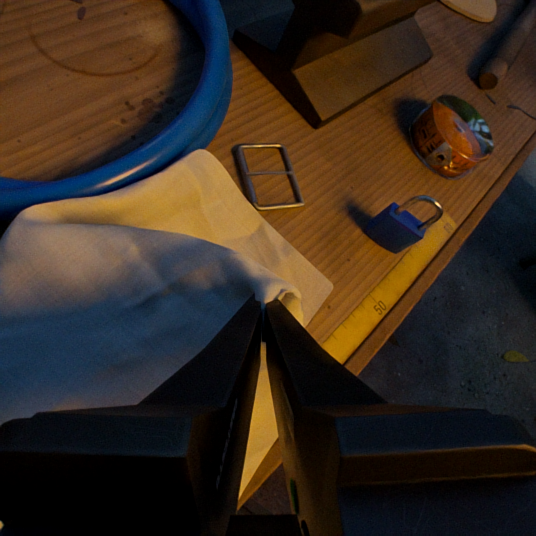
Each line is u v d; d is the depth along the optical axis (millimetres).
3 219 178
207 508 61
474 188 332
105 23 262
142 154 200
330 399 73
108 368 140
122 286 147
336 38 275
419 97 349
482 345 1337
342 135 298
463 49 410
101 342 142
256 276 123
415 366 1216
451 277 1389
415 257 282
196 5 272
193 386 76
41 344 140
